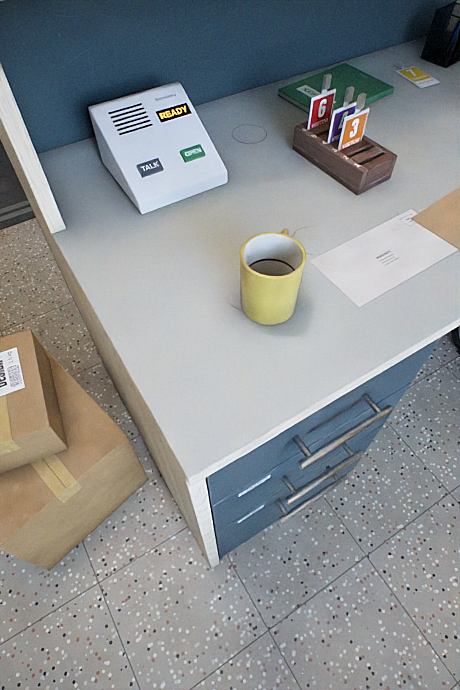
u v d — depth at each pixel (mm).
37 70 733
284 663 983
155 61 824
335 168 769
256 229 709
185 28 811
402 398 1365
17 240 1769
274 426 513
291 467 759
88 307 697
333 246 686
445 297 627
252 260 587
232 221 720
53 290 1616
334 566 1095
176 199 746
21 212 1862
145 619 1030
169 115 751
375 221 721
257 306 567
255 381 547
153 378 549
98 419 995
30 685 959
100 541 1127
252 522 933
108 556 1107
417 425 1314
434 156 827
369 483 1214
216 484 590
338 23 974
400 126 887
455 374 1416
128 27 760
